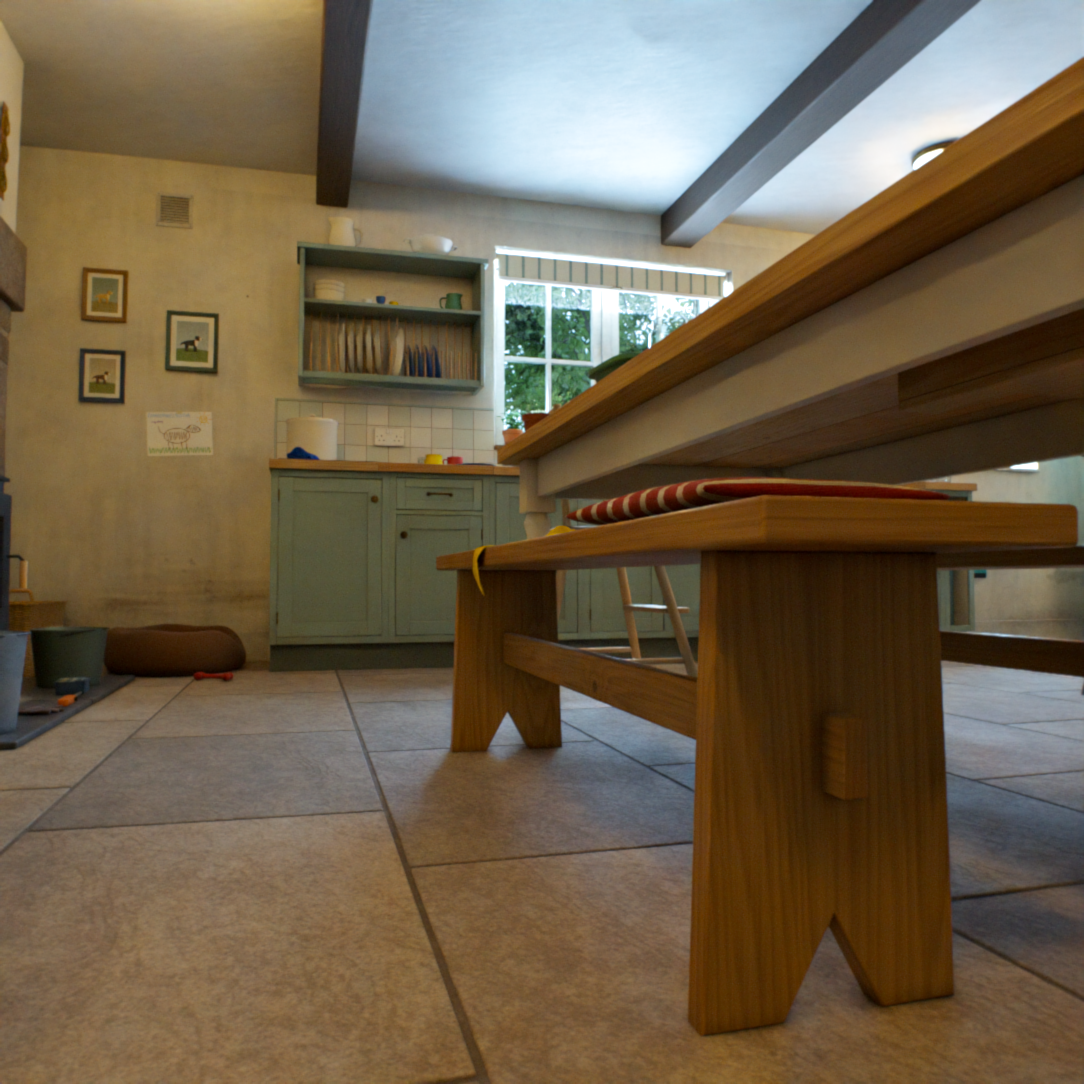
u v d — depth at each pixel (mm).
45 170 4111
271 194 4386
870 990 793
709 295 5057
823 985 834
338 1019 770
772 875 763
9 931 954
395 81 3600
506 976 858
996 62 3438
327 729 2307
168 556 4186
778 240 5142
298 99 3729
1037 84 3587
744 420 1222
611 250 4858
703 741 766
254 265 4351
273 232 4381
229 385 4294
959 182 708
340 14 2928
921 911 802
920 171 754
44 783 1665
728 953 749
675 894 1085
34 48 3329
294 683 3344
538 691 2051
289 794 1598
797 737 775
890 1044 724
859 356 966
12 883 1108
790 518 632
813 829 776
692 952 765
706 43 3339
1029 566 1660
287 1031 748
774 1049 719
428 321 4506
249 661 4254
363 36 3051
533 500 2302
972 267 800
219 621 4234
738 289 1076
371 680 3452
